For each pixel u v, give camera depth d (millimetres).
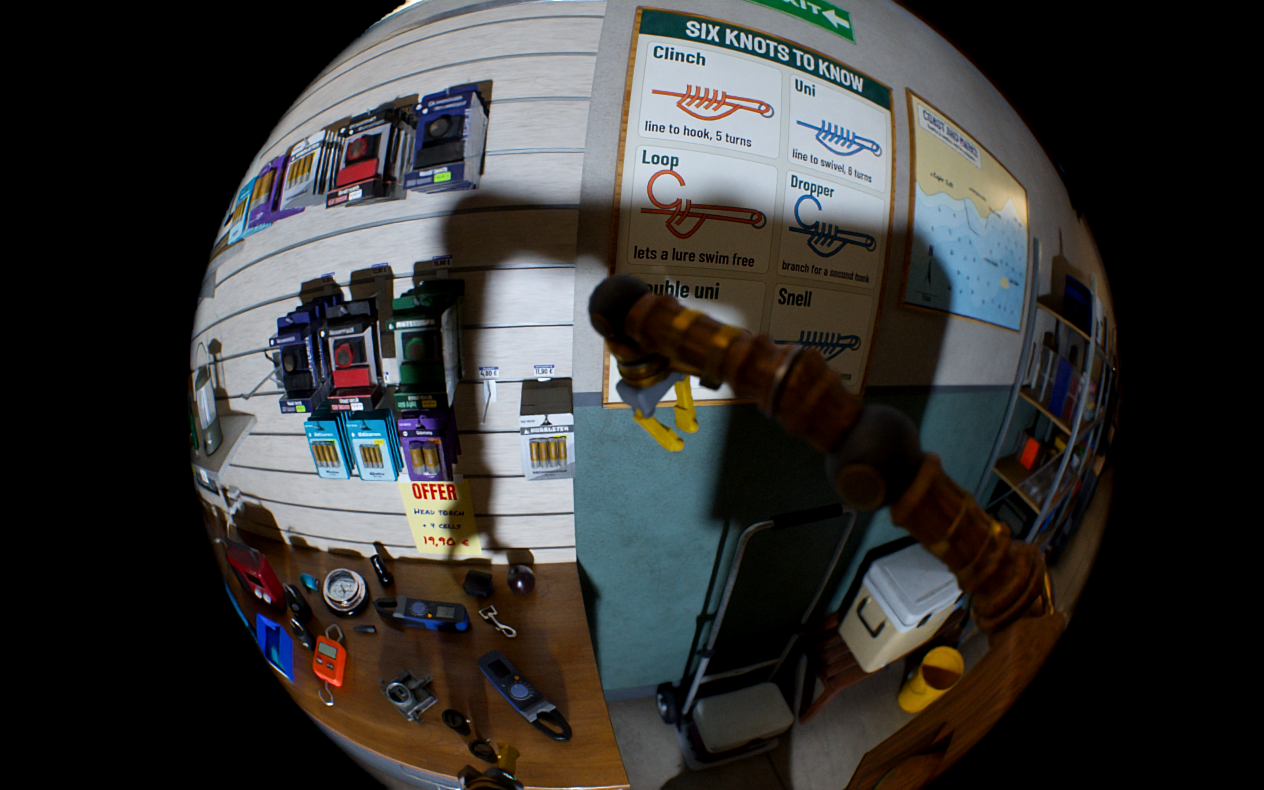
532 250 672
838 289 861
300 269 540
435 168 415
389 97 455
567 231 673
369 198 428
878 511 1247
